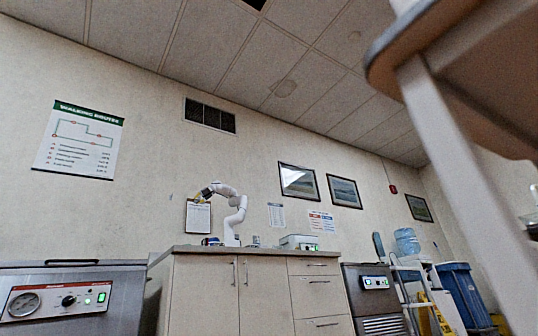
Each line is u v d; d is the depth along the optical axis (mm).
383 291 2619
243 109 3457
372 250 3681
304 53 2882
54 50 2423
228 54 2799
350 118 3942
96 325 1356
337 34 2736
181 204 2430
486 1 282
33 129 2068
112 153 2292
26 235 1790
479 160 266
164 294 1587
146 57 2750
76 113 2280
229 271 1798
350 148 4550
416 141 4712
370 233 3824
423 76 311
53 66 2356
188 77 3003
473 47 284
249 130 3349
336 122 3990
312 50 2861
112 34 2525
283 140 3641
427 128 295
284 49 2814
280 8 2452
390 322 2485
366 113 3882
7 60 2188
